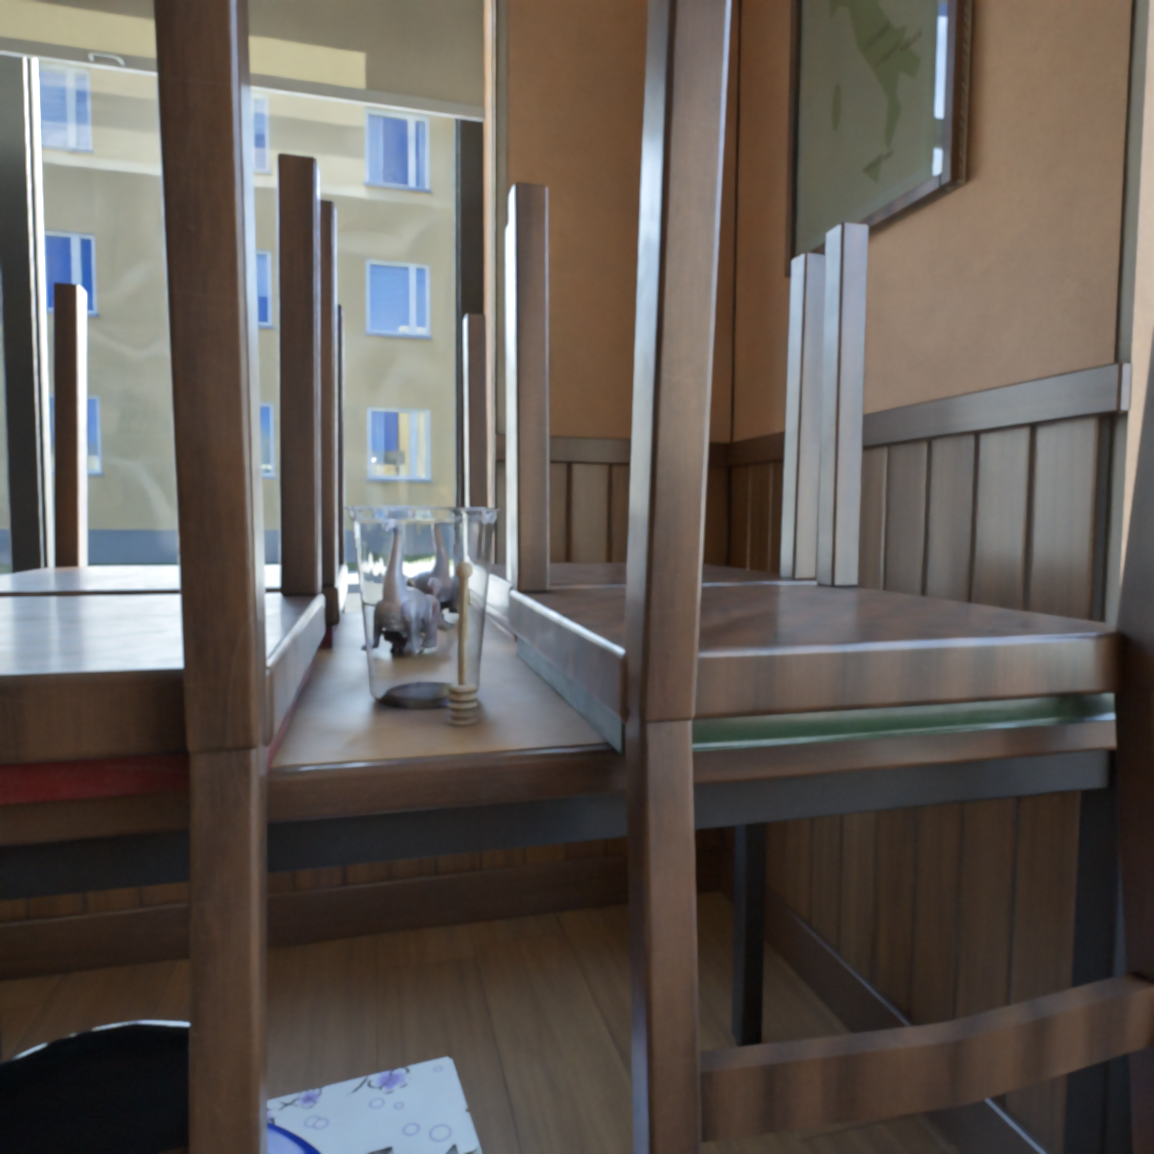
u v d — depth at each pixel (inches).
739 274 69.97
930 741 21.41
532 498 30.37
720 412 71.19
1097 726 22.91
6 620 21.27
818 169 56.28
